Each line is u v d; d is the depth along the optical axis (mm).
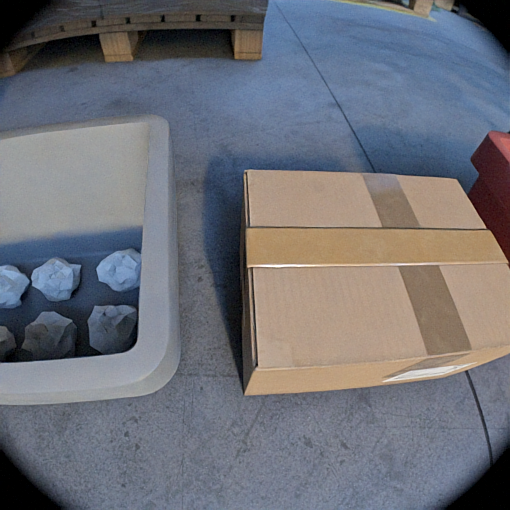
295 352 220
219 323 411
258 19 837
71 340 346
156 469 303
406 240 291
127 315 356
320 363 216
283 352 219
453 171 668
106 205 389
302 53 1017
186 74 849
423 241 292
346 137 706
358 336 230
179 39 1030
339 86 874
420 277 266
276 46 1040
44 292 376
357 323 237
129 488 288
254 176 331
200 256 474
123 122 311
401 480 308
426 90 937
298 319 235
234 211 536
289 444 329
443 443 333
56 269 379
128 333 352
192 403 349
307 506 291
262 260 264
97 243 441
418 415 354
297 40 1102
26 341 324
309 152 657
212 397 355
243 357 353
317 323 234
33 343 323
